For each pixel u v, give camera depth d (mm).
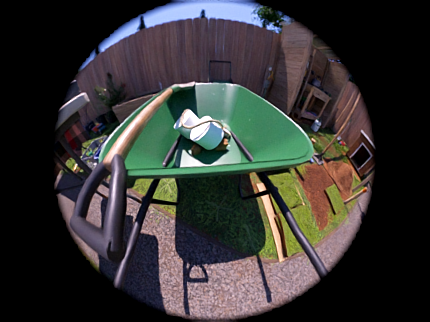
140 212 212
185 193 669
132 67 1080
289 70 1040
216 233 501
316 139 1254
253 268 343
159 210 567
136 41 688
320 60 809
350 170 513
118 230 57
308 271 215
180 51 1108
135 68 1121
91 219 383
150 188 277
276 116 317
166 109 516
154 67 1235
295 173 786
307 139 197
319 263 66
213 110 684
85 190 70
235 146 514
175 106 625
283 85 1320
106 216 56
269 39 886
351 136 1065
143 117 186
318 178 732
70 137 194
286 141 266
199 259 393
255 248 427
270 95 1784
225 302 193
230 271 345
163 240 449
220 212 589
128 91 1438
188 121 439
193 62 1315
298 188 680
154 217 536
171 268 338
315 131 1444
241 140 511
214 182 734
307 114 1676
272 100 1762
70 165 701
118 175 91
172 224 520
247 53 1199
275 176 711
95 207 464
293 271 263
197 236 485
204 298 214
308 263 264
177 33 811
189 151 483
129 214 515
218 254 419
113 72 972
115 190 77
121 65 944
